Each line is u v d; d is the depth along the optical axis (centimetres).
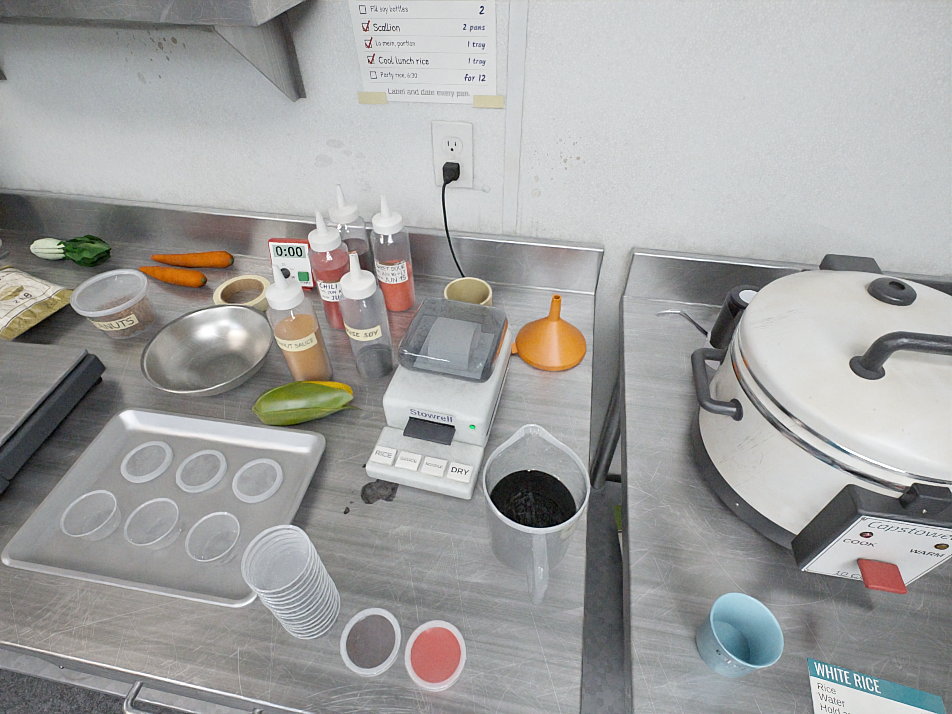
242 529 65.8
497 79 77.9
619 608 119.0
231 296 99.3
